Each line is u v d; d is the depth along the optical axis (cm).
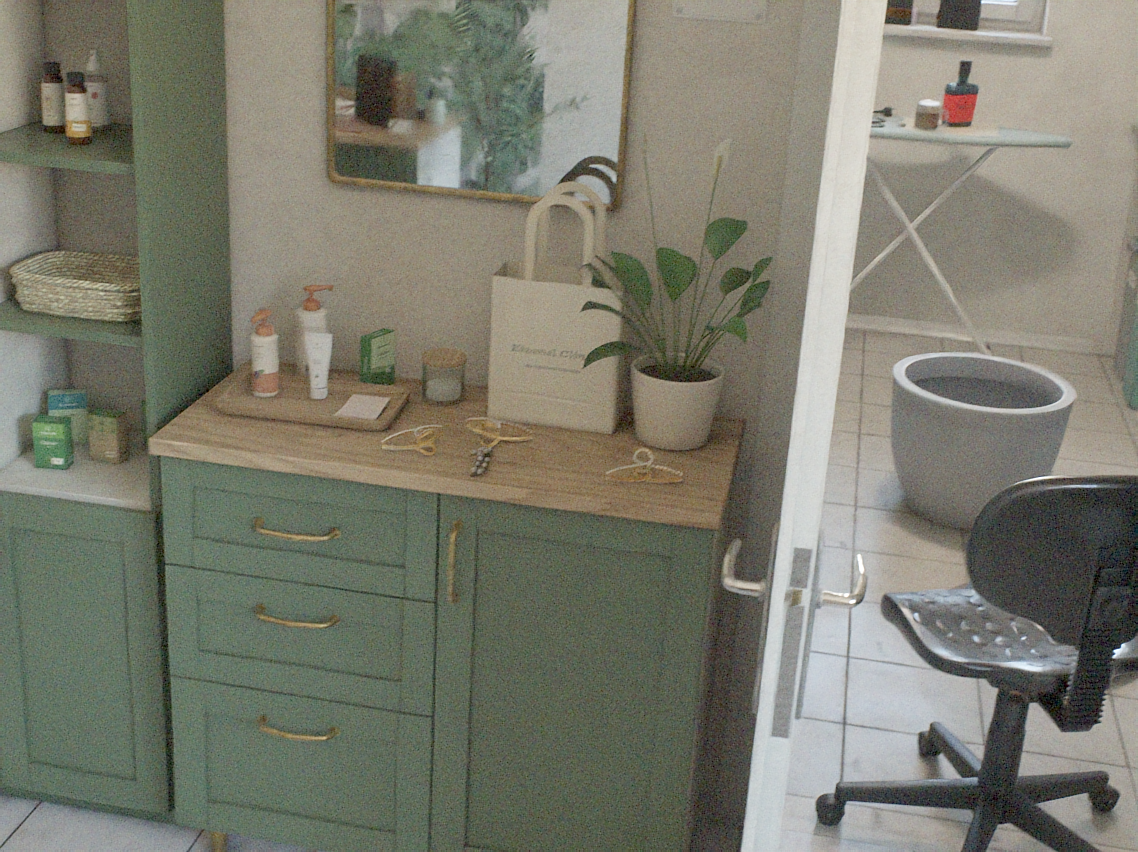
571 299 246.3
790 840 292.0
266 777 262.7
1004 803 286.8
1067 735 332.6
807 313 156.6
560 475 236.3
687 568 232.1
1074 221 577.0
